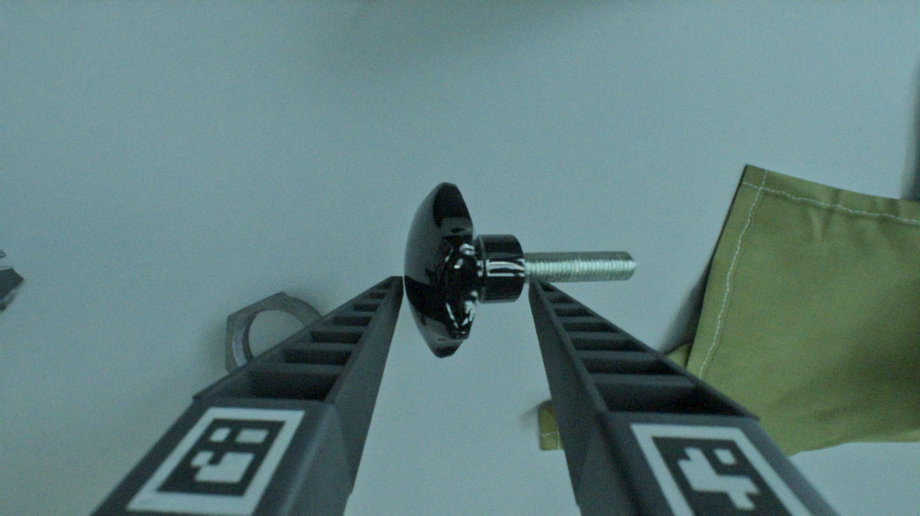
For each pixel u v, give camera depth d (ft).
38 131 0.634
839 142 0.578
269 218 0.631
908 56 0.561
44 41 0.618
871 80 0.567
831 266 0.580
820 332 0.589
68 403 0.683
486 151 0.603
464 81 0.594
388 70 0.597
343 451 0.220
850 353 0.593
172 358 0.664
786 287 0.585
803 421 0.603
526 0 0.577
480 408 0.648
